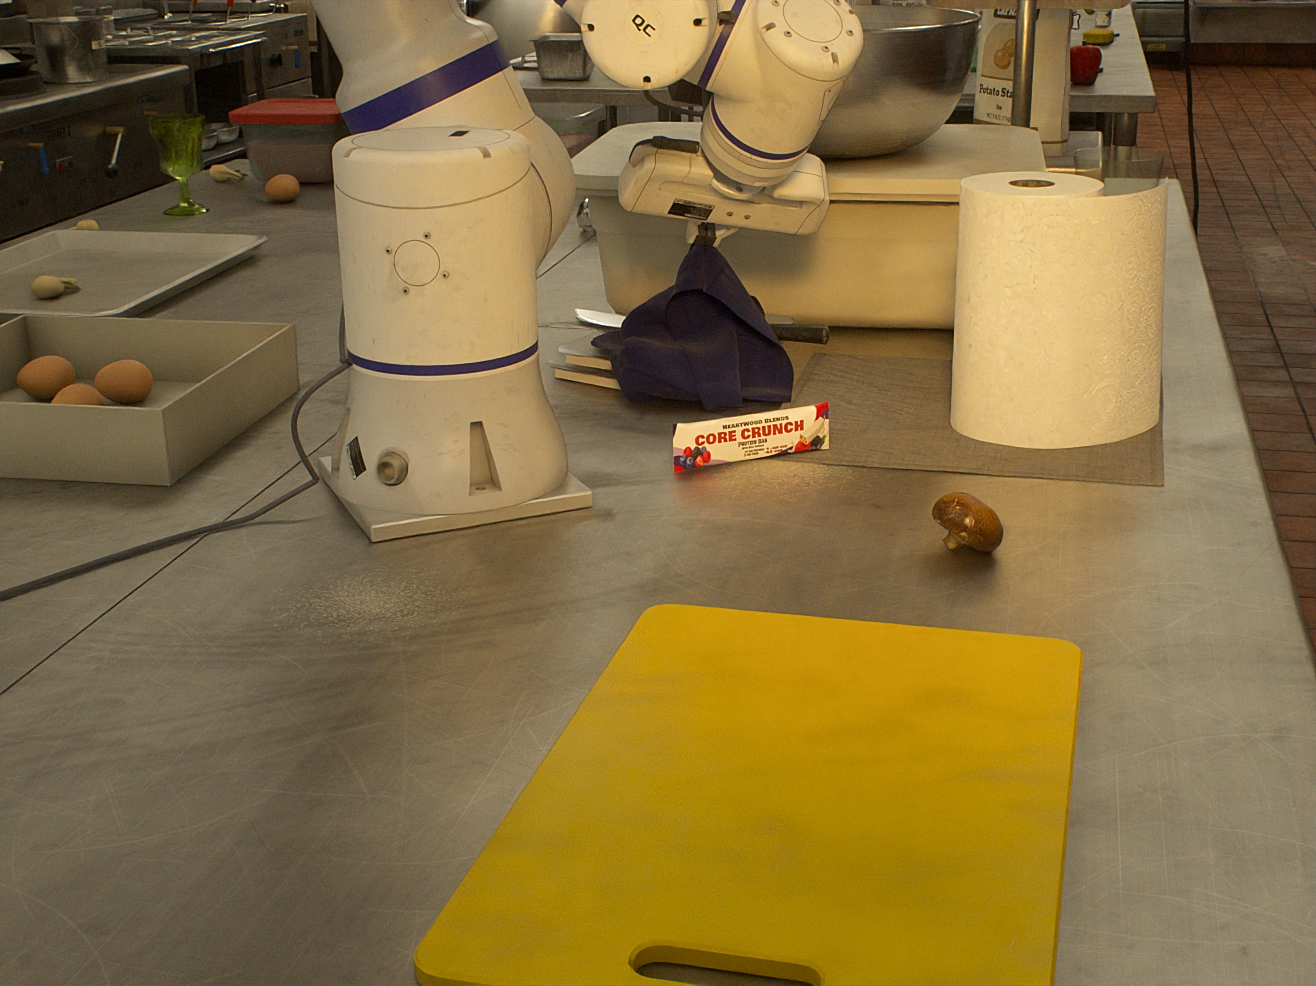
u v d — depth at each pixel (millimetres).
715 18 1431
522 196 1394
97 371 1837
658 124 2281
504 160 1365
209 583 1319
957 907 873
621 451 1598
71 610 1275
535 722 1097
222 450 1620
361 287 1389
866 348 1920
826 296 1971
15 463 1549
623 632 1223
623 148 2124
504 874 909
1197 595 1267
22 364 1831
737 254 1967
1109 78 4185
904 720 1063
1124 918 885
